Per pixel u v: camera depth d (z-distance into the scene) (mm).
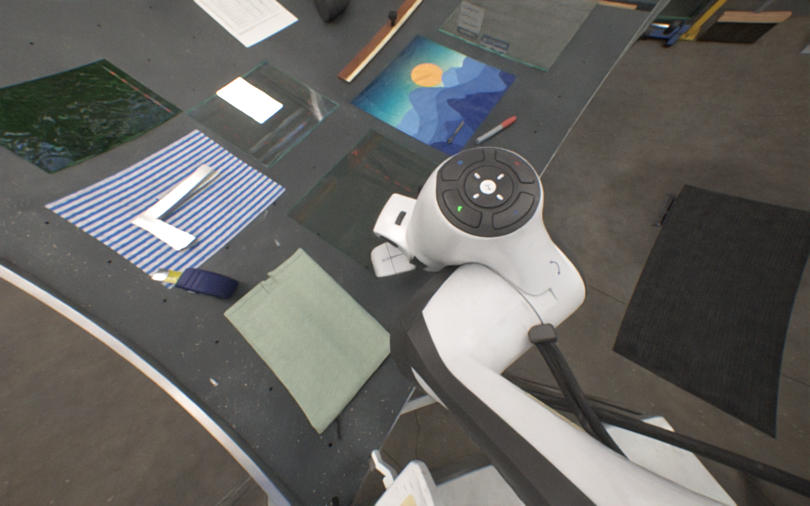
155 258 503
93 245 514
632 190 1607
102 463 1092
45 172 572
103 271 494
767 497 1085
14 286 1360
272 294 461
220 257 507
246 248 515
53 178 568
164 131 630
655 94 1902
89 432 1130
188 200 557
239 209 550
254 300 468
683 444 165
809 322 1316
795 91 1834
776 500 1084
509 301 171
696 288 1360
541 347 174
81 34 727
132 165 588
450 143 624
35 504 1066
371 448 384
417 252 258
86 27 738
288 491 366
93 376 1204
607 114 1855
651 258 1427
